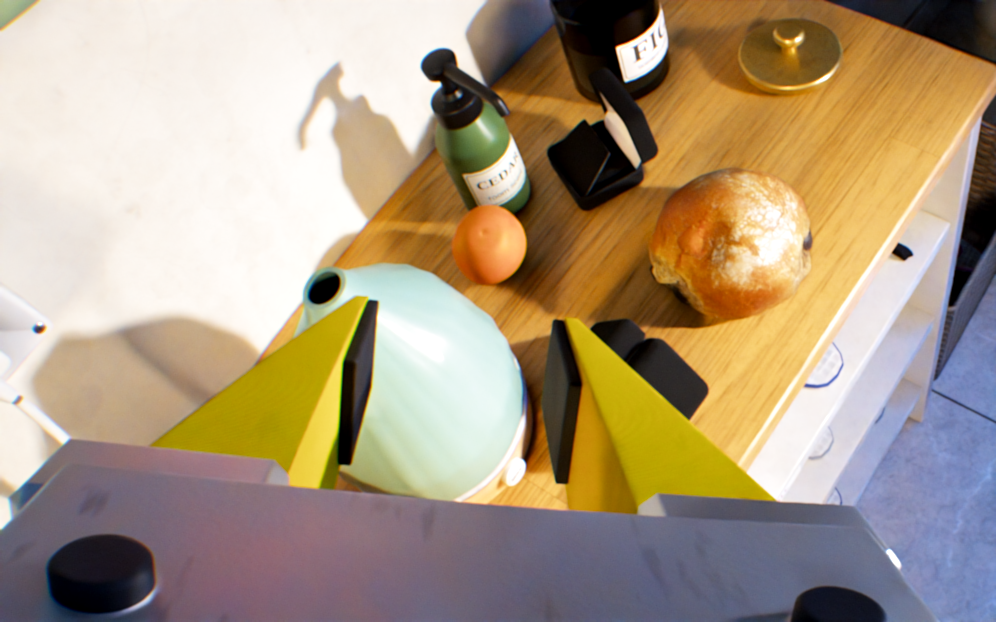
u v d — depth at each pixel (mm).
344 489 560
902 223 636
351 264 632
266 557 51
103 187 427
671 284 604
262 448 84
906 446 1246
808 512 91
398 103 618
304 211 585
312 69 529
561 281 619
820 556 69
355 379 123
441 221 644
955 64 695
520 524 63
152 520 51
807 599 59
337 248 633
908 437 1251
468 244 577
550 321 607
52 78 375
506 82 700
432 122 662
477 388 485
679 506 86
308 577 51
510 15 677
